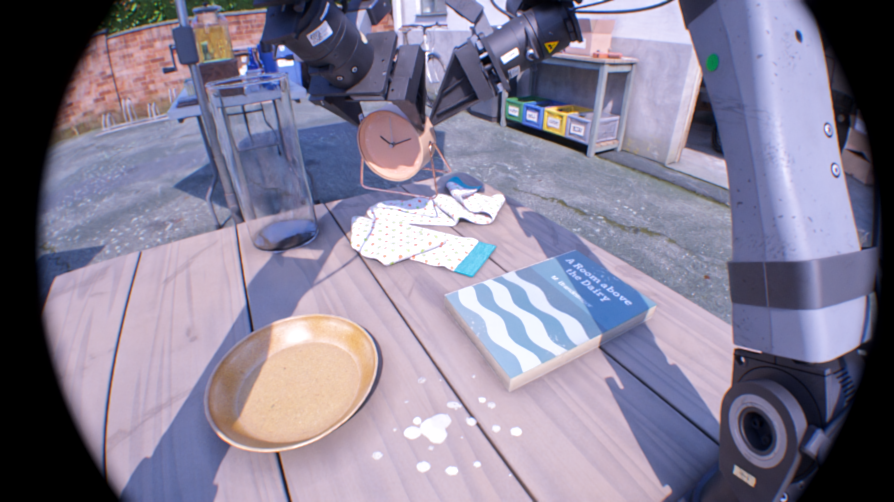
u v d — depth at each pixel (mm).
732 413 174
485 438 282
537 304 388
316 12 300
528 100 4098
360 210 628
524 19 415
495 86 455
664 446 269
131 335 369
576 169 2904
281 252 515
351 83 382
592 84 3409
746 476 162
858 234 2017
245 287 461
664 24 2642
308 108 5191
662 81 2816
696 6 182
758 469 155
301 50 323
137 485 231
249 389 313
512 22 421
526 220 591
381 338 374
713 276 1676
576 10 439
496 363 327
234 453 265
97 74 4879
